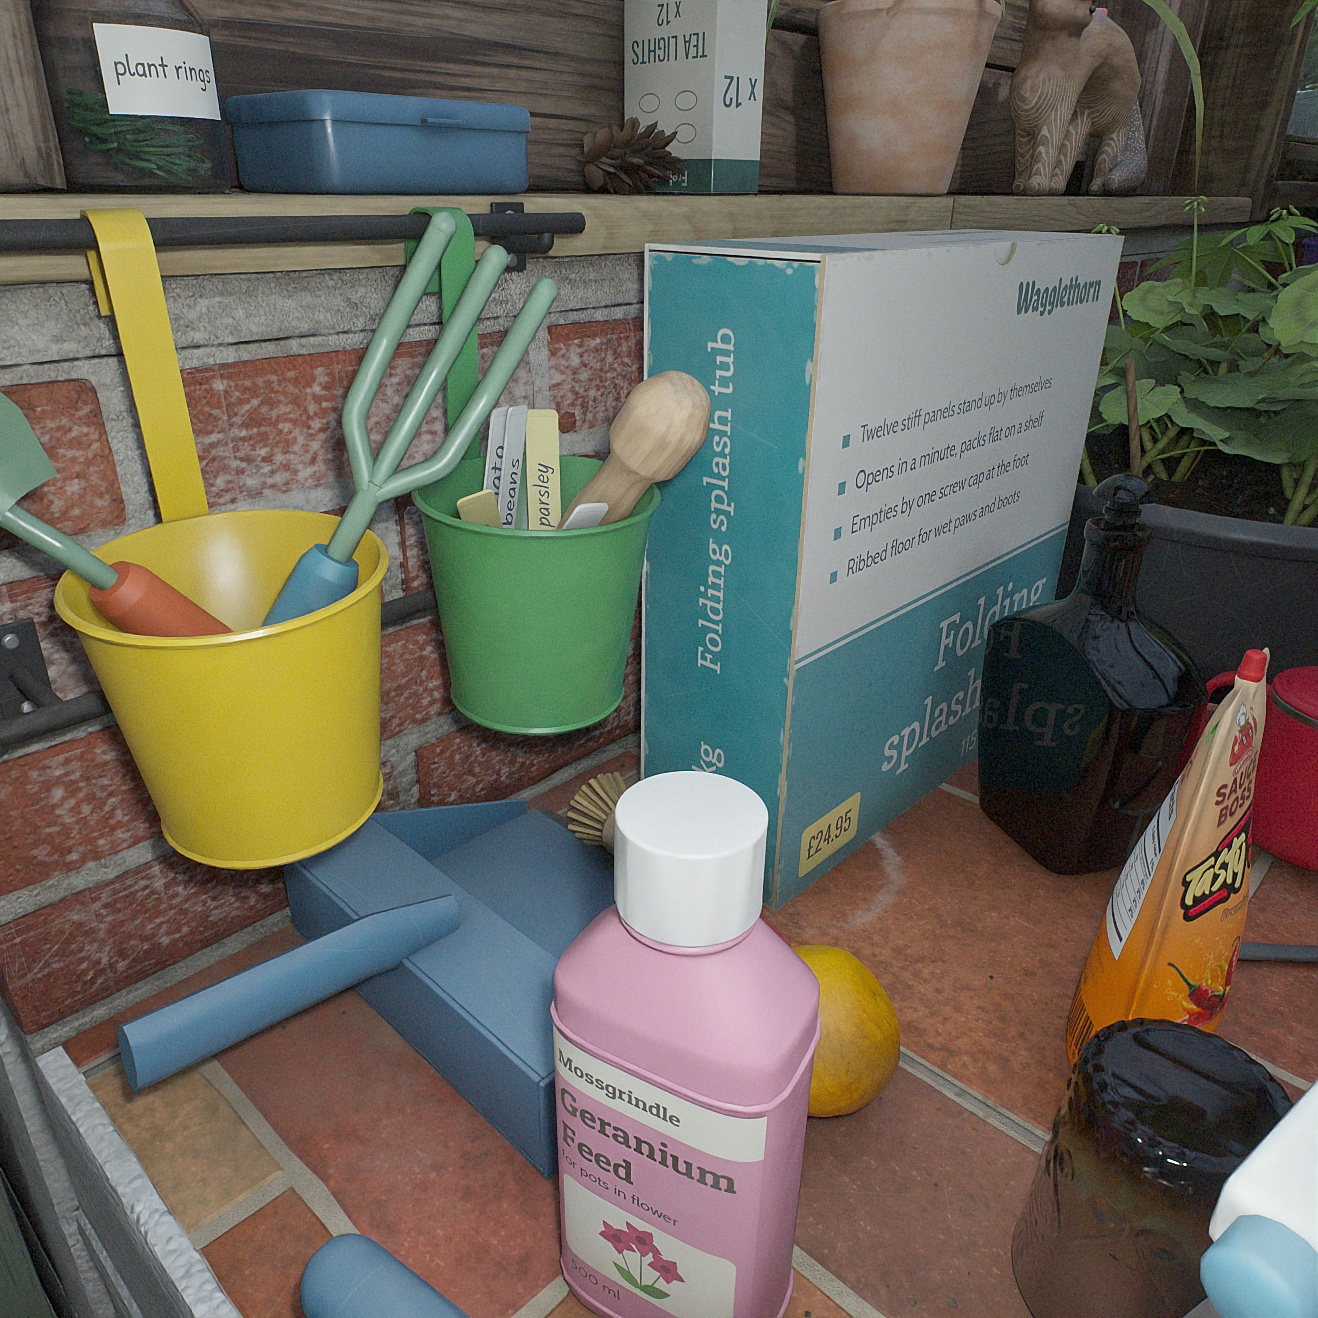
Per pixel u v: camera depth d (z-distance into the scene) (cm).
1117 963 42.3
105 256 34.0
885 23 71.6
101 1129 42.6
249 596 41.0
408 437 34.5
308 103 43.5
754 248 44.4
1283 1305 15.5
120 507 42.0
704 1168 29.5
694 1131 29.1
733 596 50.8
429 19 56.8
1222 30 131.3
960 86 74.3
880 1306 36.1
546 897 56.1
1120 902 43.0
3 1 35.1
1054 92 91.9
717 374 47.3
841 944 53.4
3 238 32.5
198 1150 41.6
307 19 52.1
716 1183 29.6
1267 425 75.3
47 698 38.2
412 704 56.5
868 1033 40.1
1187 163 138.4
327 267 44.4
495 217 45.8
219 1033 38.6
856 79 74.6
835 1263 37.5
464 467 47.6
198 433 43.5
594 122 67.2
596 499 41.4
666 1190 30.7
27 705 41.1
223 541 39.8
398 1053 46.4
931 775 66.2
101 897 46.6
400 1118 43.1
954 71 73.3
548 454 48.6
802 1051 29.4
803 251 42.7
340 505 49.9
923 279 47.4
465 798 61.7
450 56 58.4
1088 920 55.3
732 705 53.2
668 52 63.6
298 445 47.0
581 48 64.7
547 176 65.8
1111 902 44.4
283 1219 38.9
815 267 42.0
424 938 45.1
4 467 30.9
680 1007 28.1
